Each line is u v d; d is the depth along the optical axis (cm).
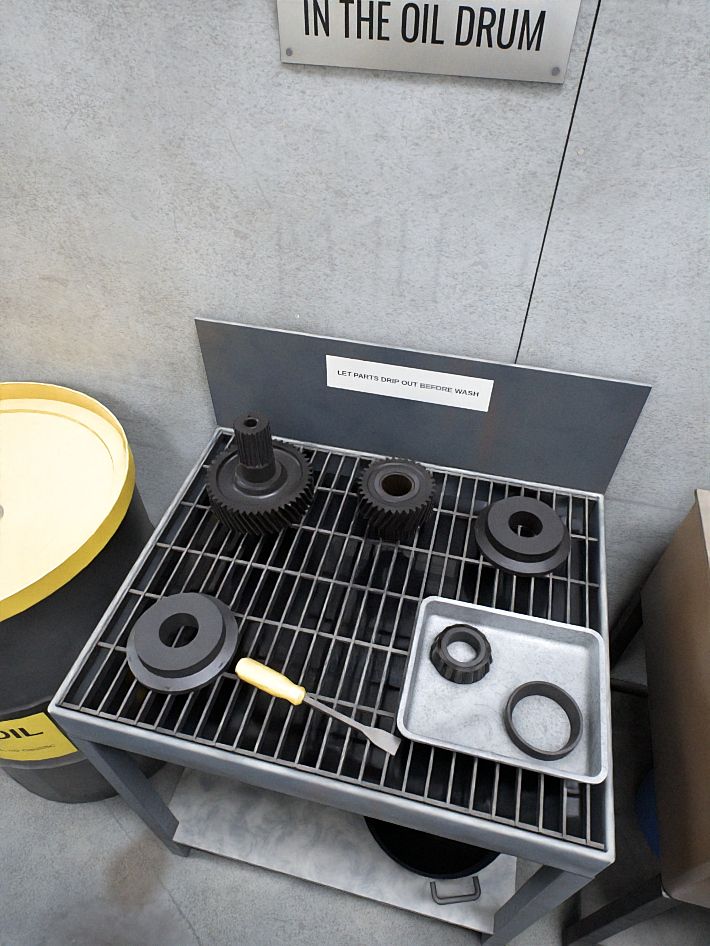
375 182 88.9
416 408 114.9
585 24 70.6
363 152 86.4
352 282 101.3
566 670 93.8
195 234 102.0
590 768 83.6
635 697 164.7
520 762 81.1
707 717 90.5
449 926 142.8
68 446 128.0
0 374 139.3
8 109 94.4
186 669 90.0
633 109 75.3
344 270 100.1
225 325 111.8
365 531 112.3
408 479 107.5
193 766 91.2
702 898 90.7
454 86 78.1
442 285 97.9
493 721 88.4
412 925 142.8
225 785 147.1
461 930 142.3
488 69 75.6
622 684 169.5
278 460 110.0
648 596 125.8
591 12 69.7
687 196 80.6
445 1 71.9
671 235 84.5
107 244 107.5
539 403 107.5
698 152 76.8
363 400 116.7
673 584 113.4
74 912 144.1
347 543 111.2
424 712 89.3
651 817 137.0
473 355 105.7
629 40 70.7
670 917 131.6
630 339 96.7
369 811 86.0
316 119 84.8
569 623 99.7
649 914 103.4
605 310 94.3
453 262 94.7
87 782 150.0
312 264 100.7
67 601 107.7
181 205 98.9
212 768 89.5
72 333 124.8
